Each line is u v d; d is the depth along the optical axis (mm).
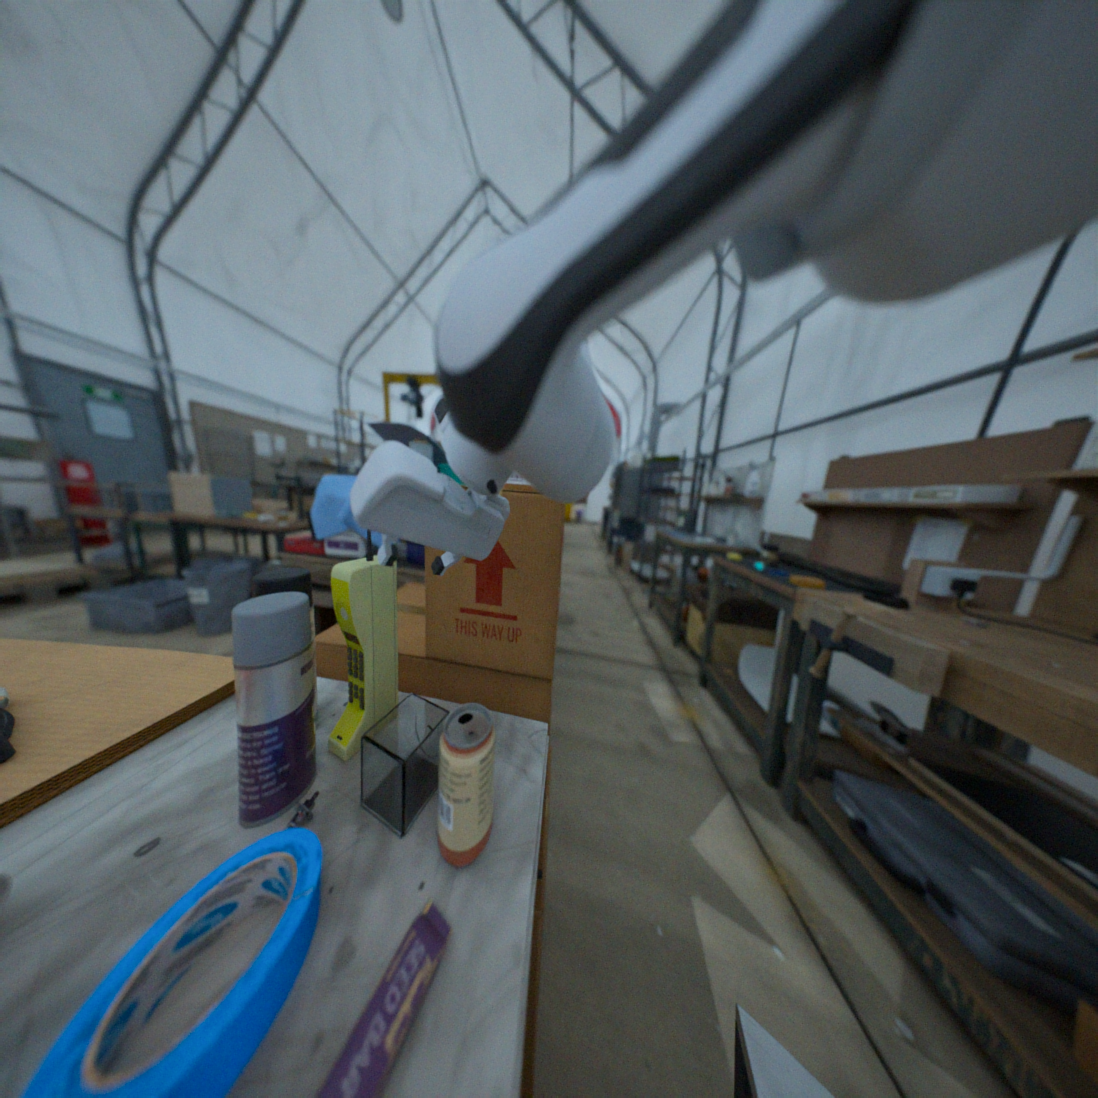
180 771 406
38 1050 249
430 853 316
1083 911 836
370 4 5058
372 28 5197
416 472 283
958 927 1024
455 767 283
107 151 4958
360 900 286
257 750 330
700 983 948
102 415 5200
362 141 5948
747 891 1156
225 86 4924
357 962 256
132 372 5476
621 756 1603
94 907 304
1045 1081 866
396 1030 220
